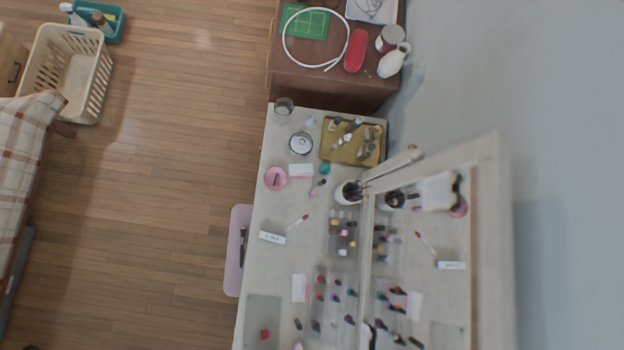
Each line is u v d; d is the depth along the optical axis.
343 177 1.207
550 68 0.566
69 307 1.789
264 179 1.183
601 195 0.451
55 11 2.213
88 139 2.010
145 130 2.028
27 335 1.754
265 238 1.128
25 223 1.708
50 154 1.985
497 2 0.733
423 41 1.078
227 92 2.094
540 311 0.517
